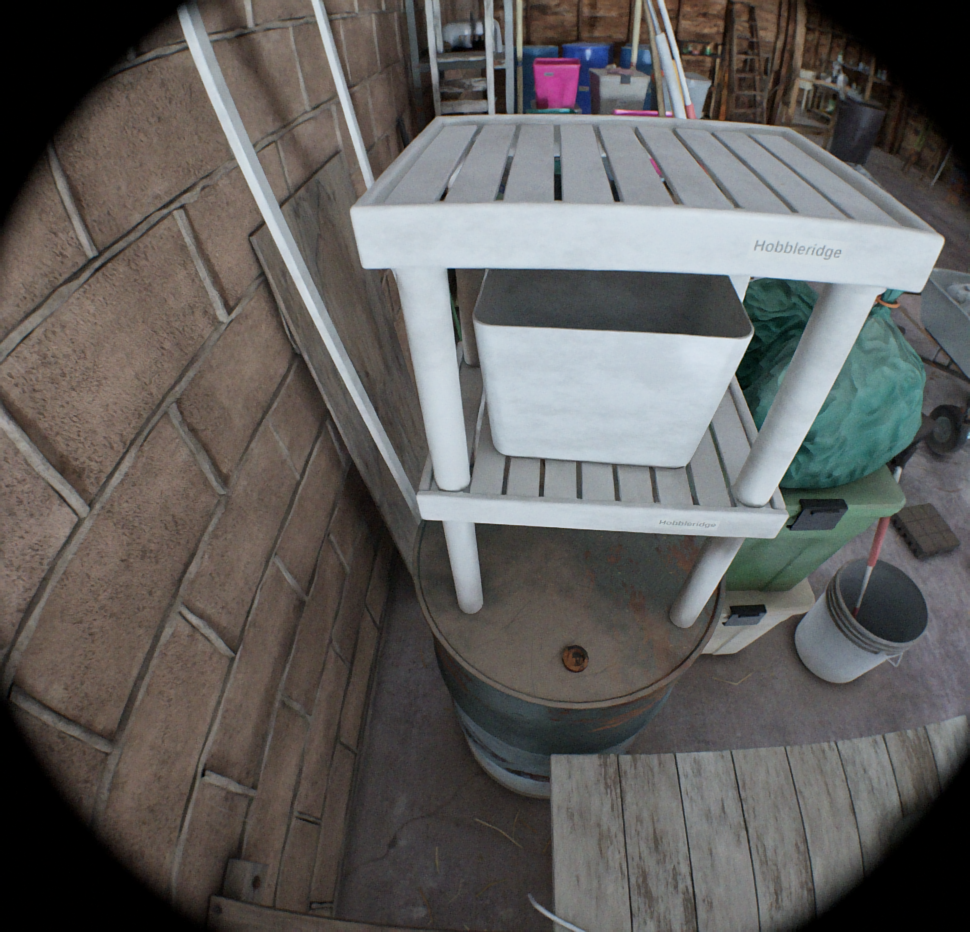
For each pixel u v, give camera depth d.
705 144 0.456
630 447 0.550
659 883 0.624
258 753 0.856
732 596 1.297
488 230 0.320
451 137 0.487
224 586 0.781
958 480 2.111
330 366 1.149
